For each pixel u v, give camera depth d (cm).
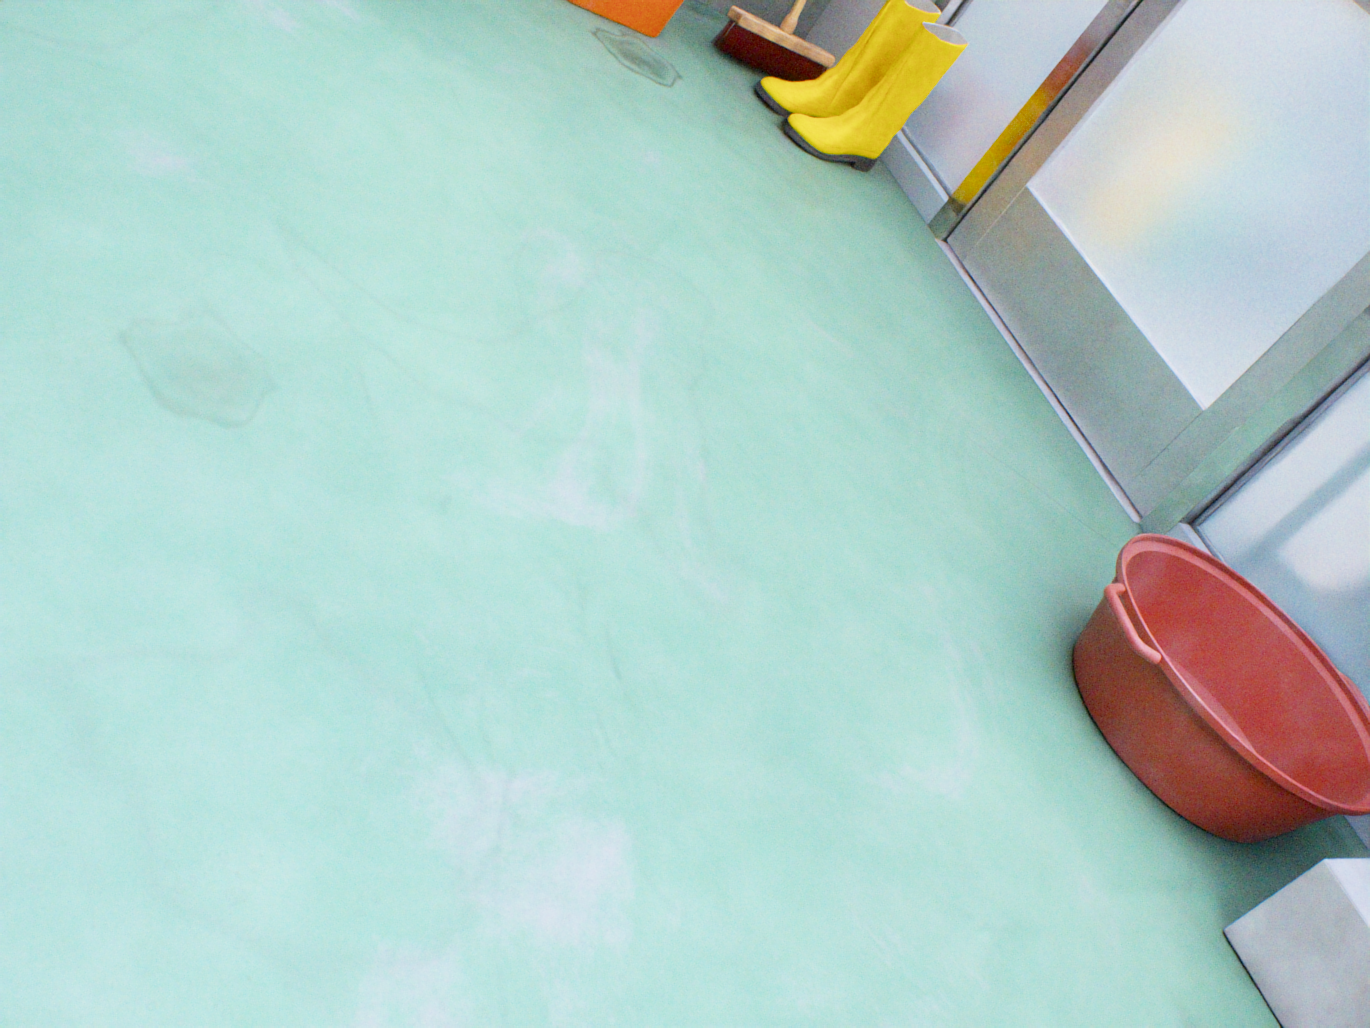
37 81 191.6
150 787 127.6
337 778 139.9
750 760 177.3
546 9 318.2
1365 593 305.7
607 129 290.5
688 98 330.2
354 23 258.4
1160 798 227.5
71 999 110.9
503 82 277.5
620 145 288.5
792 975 156.0
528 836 148.5
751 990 151.1
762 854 166.7
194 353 171.4
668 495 208.7
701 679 183.0
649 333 240.0
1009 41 433.8
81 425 153.1
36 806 120.3
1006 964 177.9
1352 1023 194.6
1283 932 203.8
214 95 214.5
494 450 192.1
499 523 181.8
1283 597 323.5
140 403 160.4
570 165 268.5
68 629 134.2
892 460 258.7
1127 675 226.0
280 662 145.9
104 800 124.2
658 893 153.2
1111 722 229.6
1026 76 446.7
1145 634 220.7
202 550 150.5
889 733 198.4
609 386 220.6
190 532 151.3
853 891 171.2
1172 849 219.7
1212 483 292.1
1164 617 261.0
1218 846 228.3
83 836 120.8
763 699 187.5
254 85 223.1
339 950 126.9
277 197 204.9
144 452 155.5
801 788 179.2
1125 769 228.6
